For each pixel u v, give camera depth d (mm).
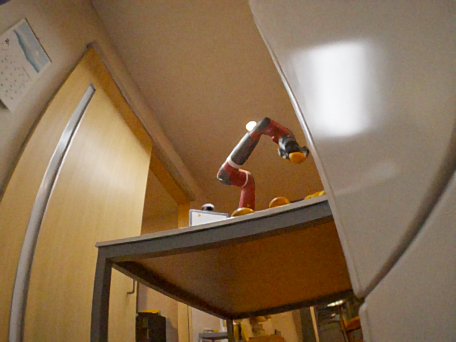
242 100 2254
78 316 808
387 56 106
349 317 5230
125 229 1371
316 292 1506
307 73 314
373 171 173
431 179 94
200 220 1671
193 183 2920
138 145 1774
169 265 923
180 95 2160
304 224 671
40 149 874
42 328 607
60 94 1045
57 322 689
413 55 83
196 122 2392
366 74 140
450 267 80
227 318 1708
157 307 2679
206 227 723
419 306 111
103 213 1216
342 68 180
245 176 1642
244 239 702
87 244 1031
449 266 81
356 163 212
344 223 312
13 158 759
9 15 711
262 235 693
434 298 93
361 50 134
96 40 1396
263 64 2004
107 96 1481
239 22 1725
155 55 1858
